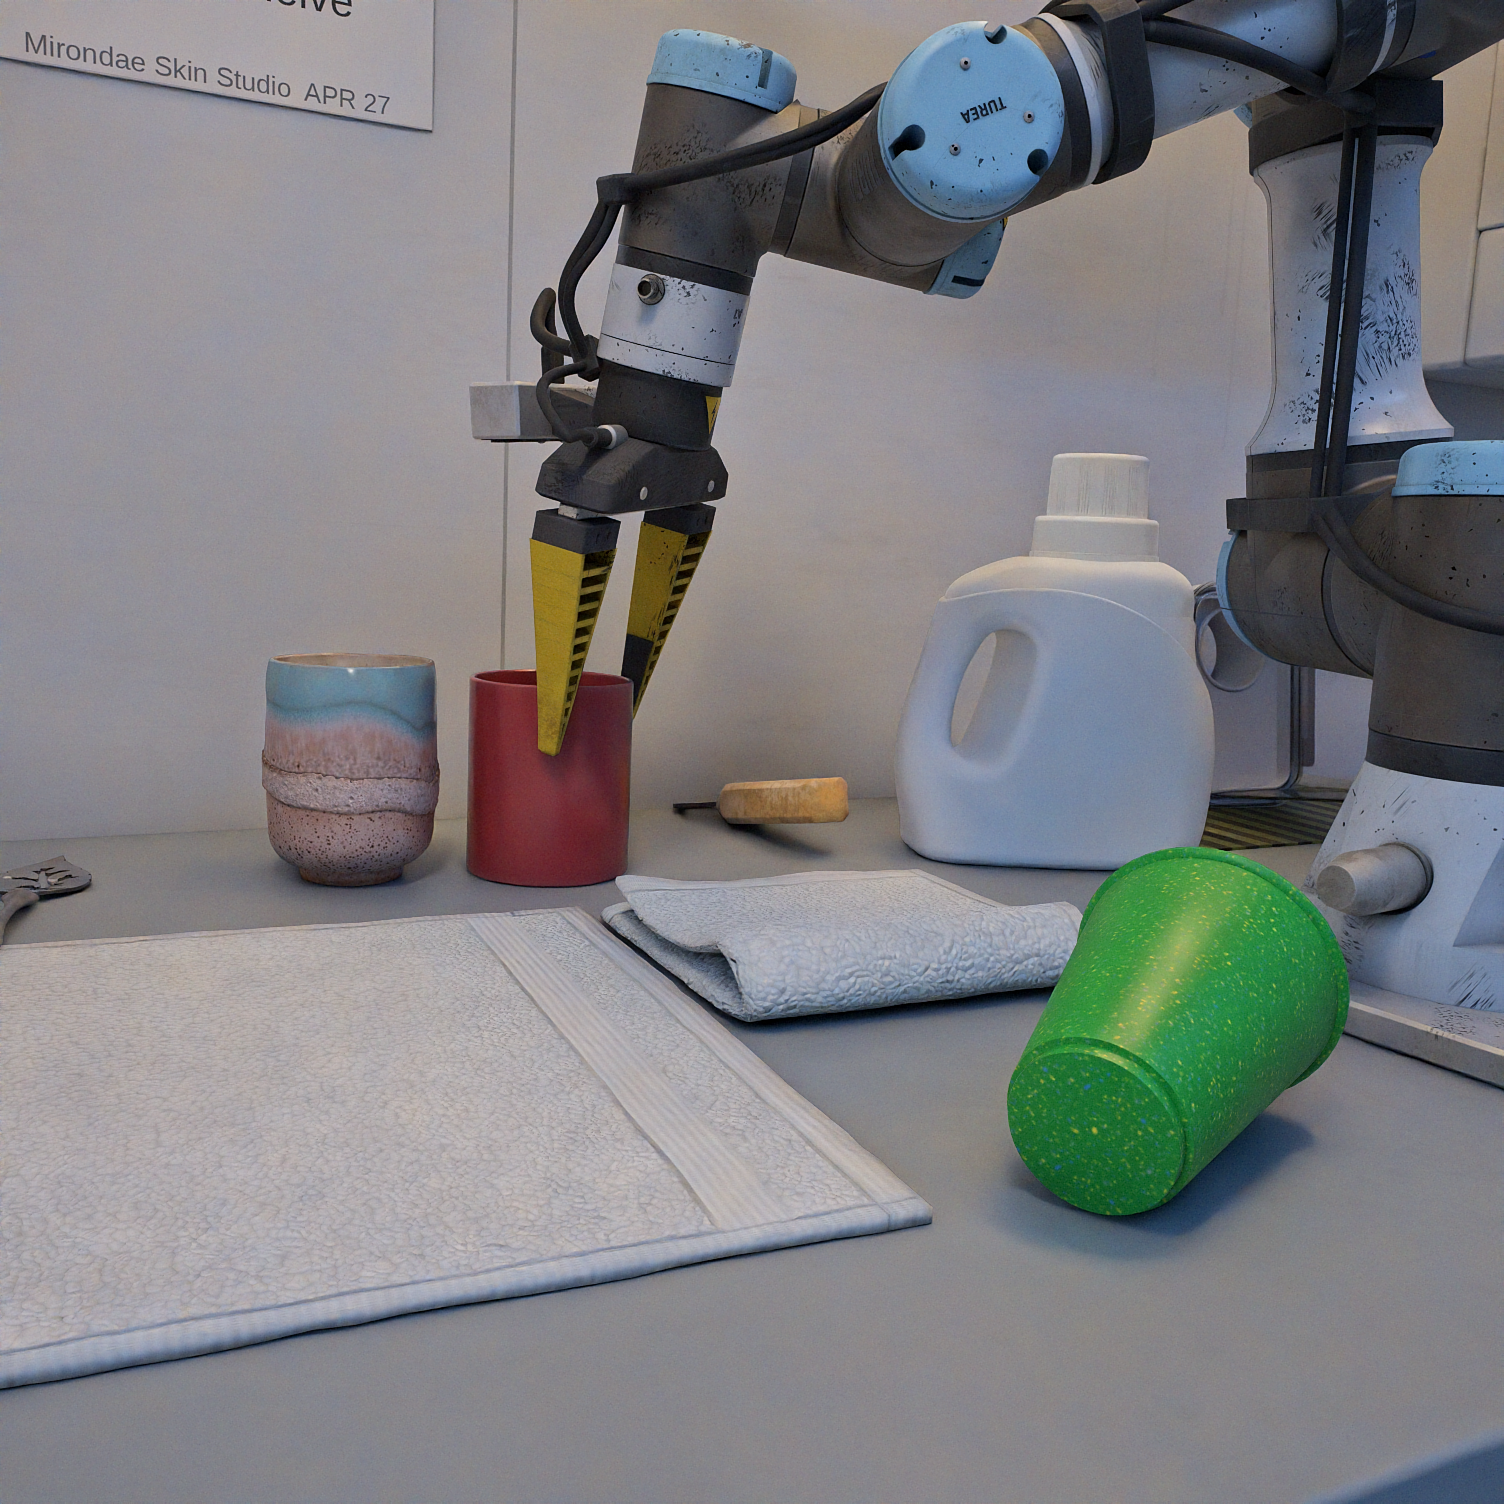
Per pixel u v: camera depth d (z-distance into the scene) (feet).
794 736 3.035
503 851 2.219
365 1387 0.927
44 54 2.224
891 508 3.058
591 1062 1.467
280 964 1.739
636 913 1.896
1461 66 3.433
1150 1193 1.171
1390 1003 1.695
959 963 1.709
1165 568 2.492
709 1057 1.496
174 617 2.442
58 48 2.231
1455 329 3.466
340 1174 1.191
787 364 2.894
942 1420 0.920
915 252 1.875
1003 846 2.496
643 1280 1.075
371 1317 0.997
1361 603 1.888
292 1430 0.880
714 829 2.718
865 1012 1.707
